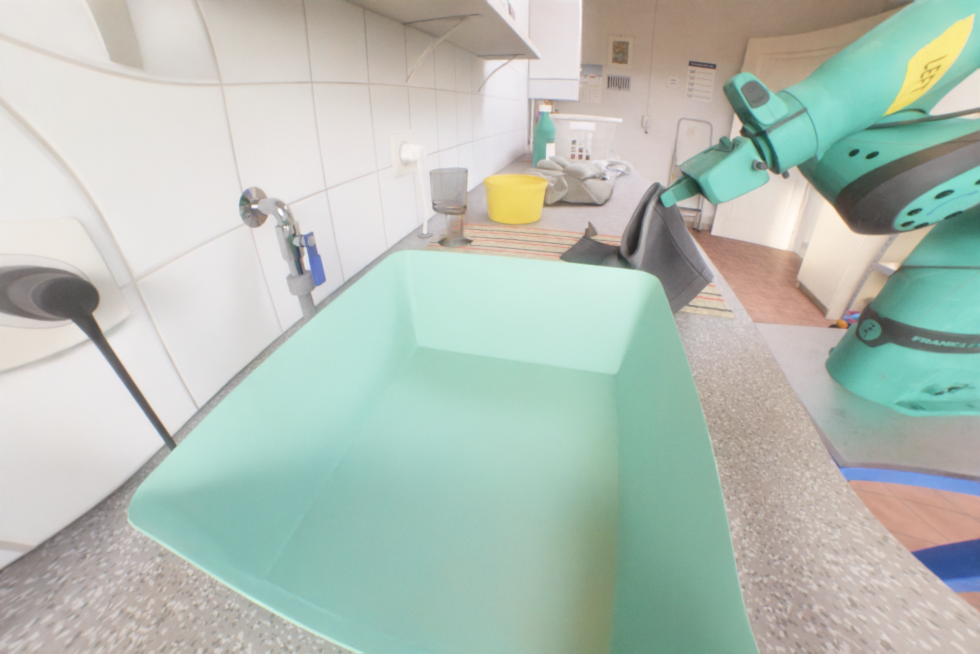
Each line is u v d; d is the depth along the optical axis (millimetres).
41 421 192
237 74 290
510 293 361
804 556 189
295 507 230
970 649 161
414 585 197
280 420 225
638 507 210
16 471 188
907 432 420
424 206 715
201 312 315
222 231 325
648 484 207
